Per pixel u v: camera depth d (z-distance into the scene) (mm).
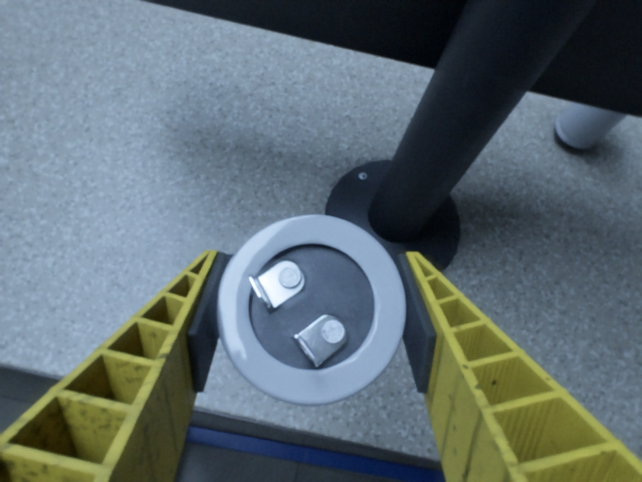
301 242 103
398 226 342
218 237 373
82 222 366
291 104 427
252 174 396
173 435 76
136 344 82
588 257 398
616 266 398
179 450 80
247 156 402
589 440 61
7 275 345
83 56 424
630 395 358
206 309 91
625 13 230
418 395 342
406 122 432
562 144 440
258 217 382
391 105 438
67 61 420
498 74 189
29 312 337
